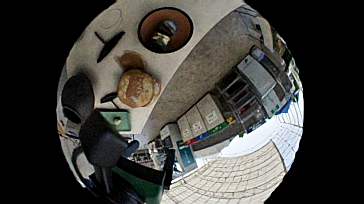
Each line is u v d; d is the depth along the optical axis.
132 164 0.060
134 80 0.217
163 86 0.376
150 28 0.122
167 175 0.066
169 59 0.262
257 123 1.092
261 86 0.818
